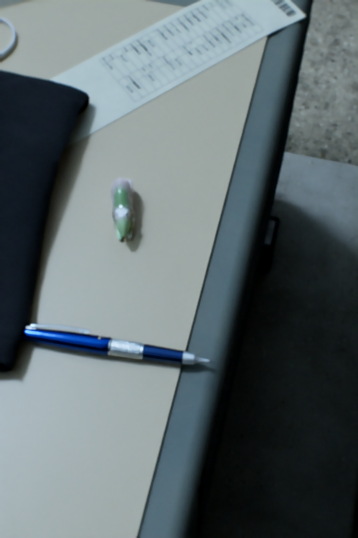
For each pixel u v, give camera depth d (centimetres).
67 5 60.5
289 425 116.6
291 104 98.3
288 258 130.5
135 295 48.0
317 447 114.8
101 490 42.3
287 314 125.5
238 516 110.3
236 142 53.6
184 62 57.2
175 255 49.3
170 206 51.2
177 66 57.0
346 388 119.1
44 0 60.8
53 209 51.3
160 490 42.5
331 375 120.2
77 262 49.3
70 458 43.2
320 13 159.1
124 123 54.6
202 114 54.9
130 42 58.3
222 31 58.6
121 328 47.0
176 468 43.0
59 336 45.5
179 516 41.9
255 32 58.5
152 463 43.0
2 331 45.2
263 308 126.1
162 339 46.6
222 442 115.6
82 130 54.4
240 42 58.0
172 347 46.3
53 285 48.5
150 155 53.2
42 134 51.6
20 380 45.5
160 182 52.1
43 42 58.6
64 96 53.3
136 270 48.9
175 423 44.3
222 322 47.4
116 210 48.8
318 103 147.6
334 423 116.5
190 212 50.9
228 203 51.5
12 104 53.7
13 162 51.1
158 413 44.3
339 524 109.5
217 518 110.3
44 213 49.2
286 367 121.1
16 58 57.9
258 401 118.5
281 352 122.3
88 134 54.2
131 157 53.2
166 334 46.7
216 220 50.5
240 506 111.0
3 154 52.0
